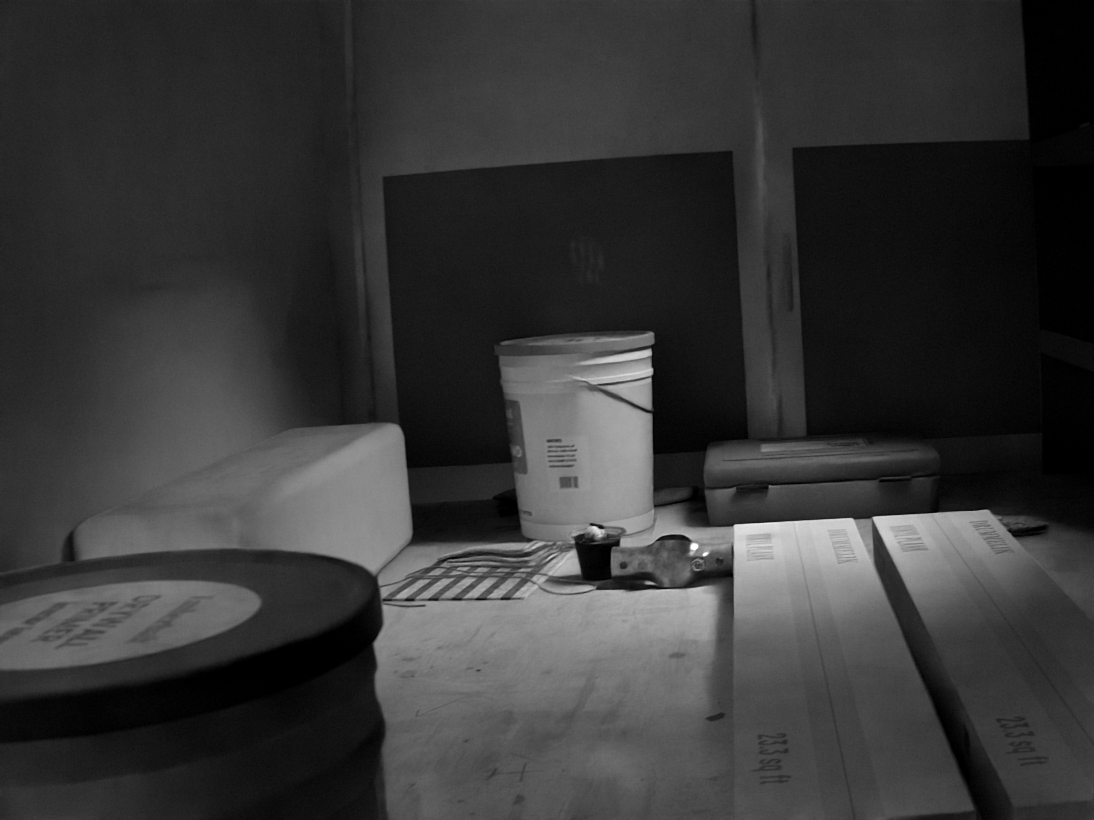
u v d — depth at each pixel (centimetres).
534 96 299.2
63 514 168.3
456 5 295.5
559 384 255.4
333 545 210.2
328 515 208.6
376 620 67.2
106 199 184.1
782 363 309.9
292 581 73.7
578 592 221.2
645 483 267.9
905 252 306.5
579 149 301.4
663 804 134.6
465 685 175.6
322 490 206.2
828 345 309.2
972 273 307.6
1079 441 305.9
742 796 115.6
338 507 214.3
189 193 216.7
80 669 57.5
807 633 164.0
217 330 229.2
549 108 299.8
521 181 301.7
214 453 225.6
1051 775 115.8
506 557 244.0
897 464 266.9
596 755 149.0
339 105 294.7
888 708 135.9
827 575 192.0
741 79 300.0
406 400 308.4
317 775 61.7
